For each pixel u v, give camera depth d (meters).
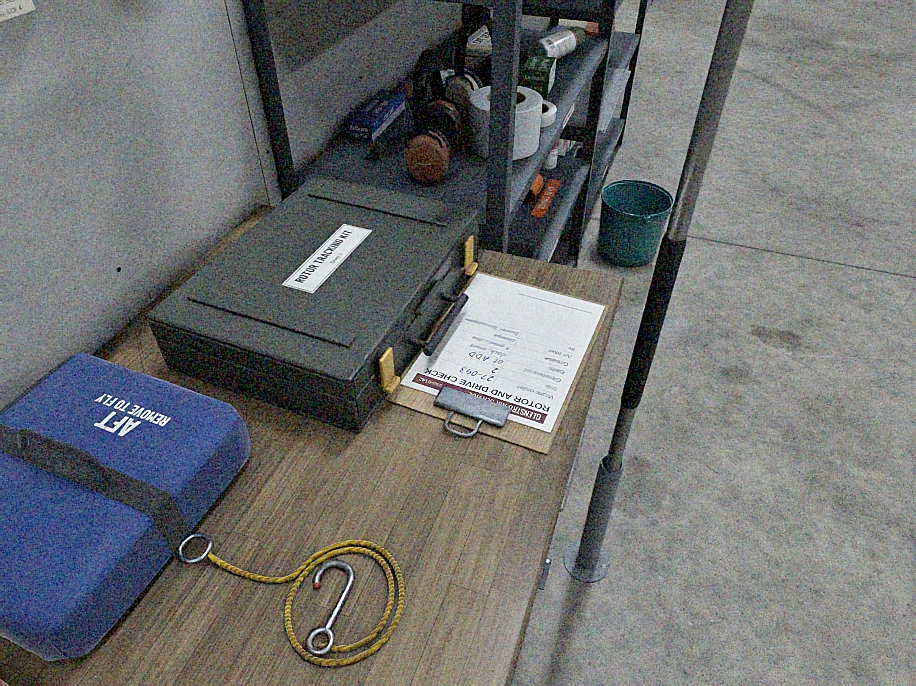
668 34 4.849
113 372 0.800
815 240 2.816
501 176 1.124
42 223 0.827
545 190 2.089
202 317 0.850
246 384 0.863
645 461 1.942
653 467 1.926
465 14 2.054
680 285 2.579
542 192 2.080
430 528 0.734
